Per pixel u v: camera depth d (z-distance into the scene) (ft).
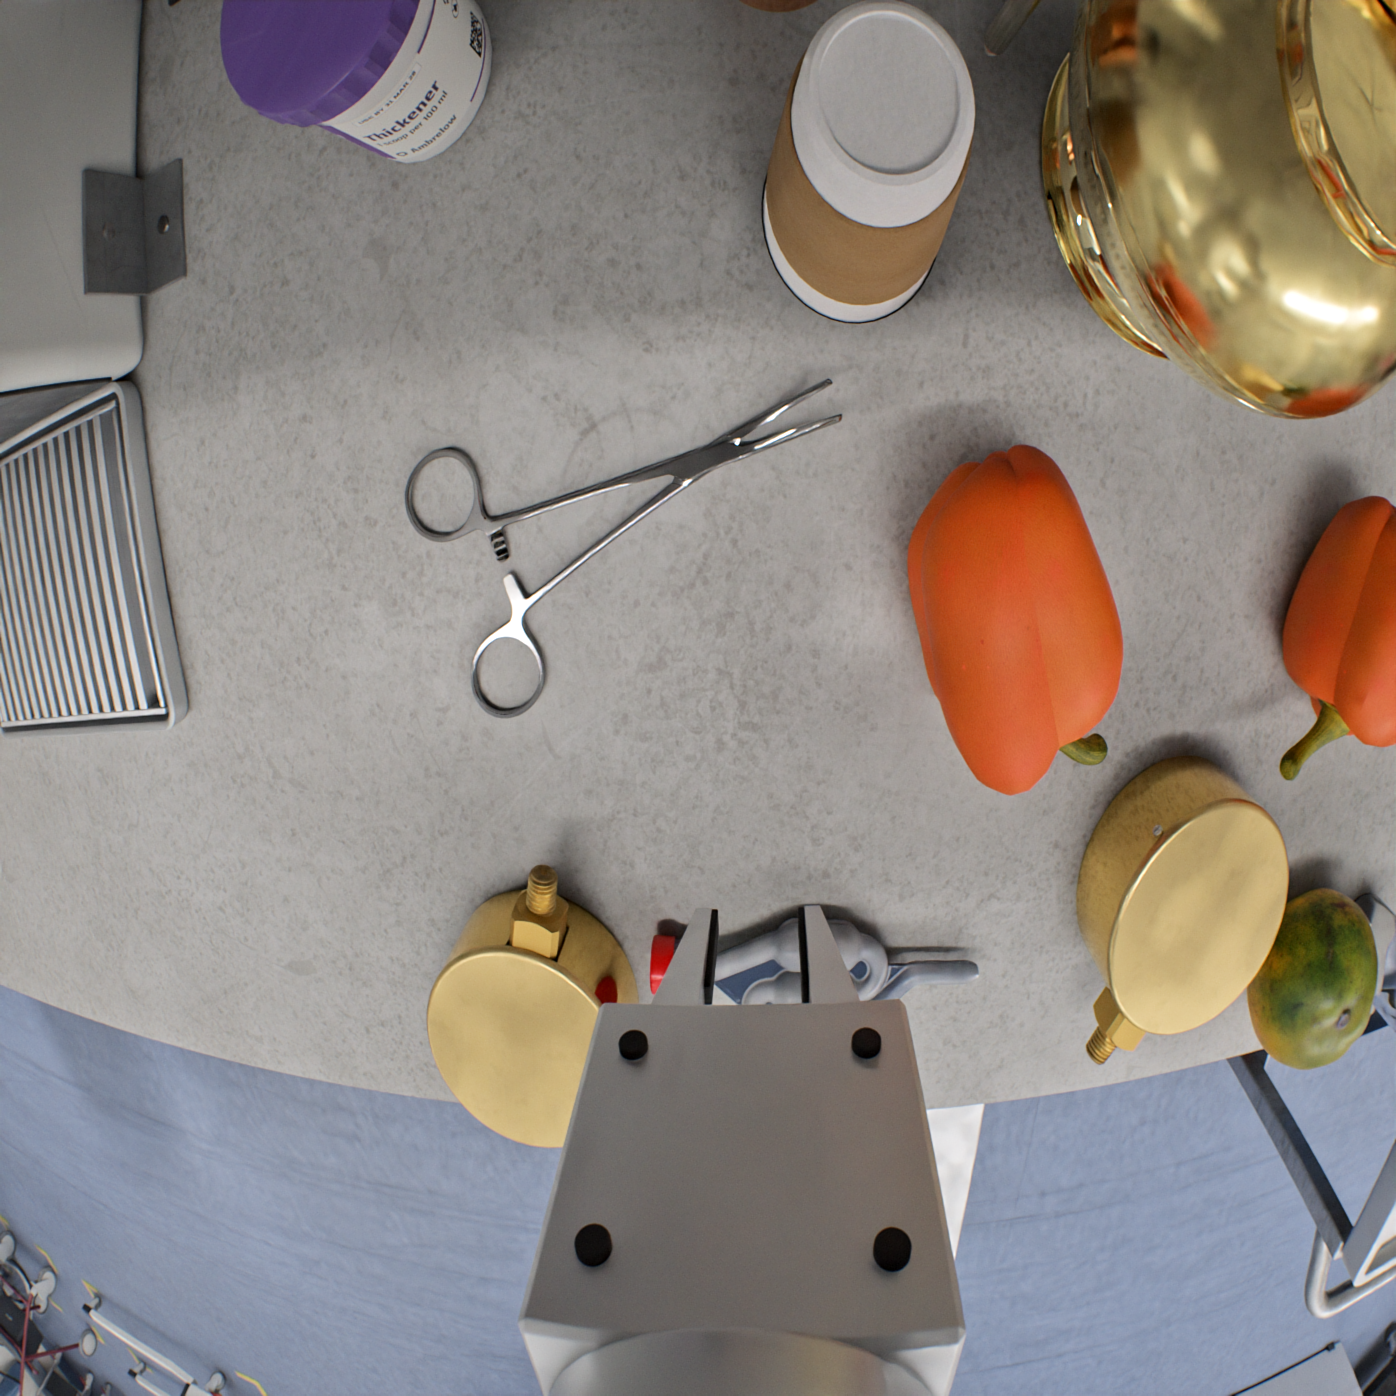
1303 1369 5.930
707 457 0.876
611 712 0.994
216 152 0.803
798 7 0.712
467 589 0.963
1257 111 0.386
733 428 0.876
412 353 0.878
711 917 0.707
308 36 0.516
